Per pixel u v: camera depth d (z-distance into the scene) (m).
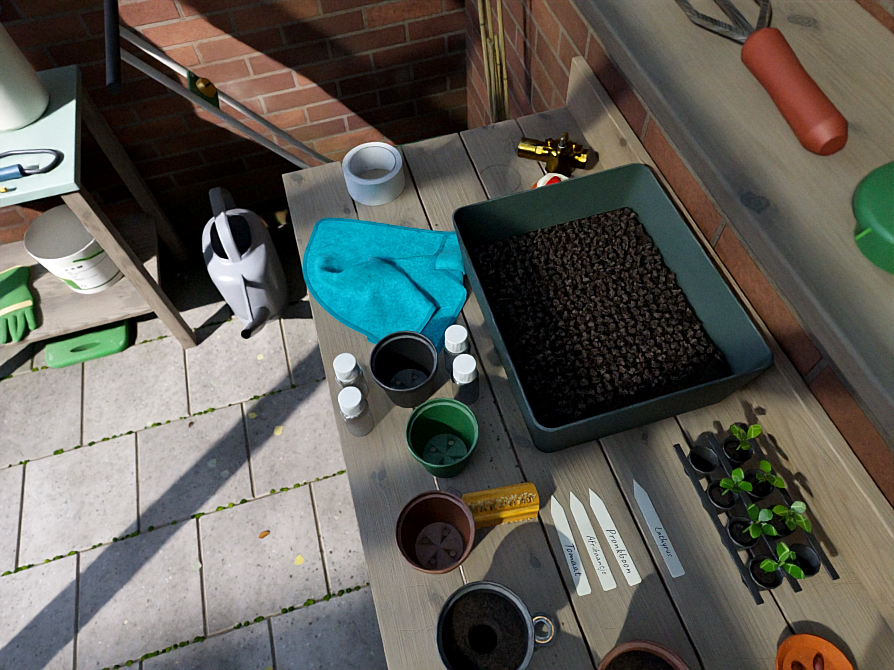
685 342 0.830
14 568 1.618
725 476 0.792
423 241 1.015
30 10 1.451
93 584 1.587
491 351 0.903
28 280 1.818
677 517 0.768
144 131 1.768
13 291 1.787
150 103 1.706
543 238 0.934
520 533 0.767
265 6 1.584
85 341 1.939
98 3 1.477
